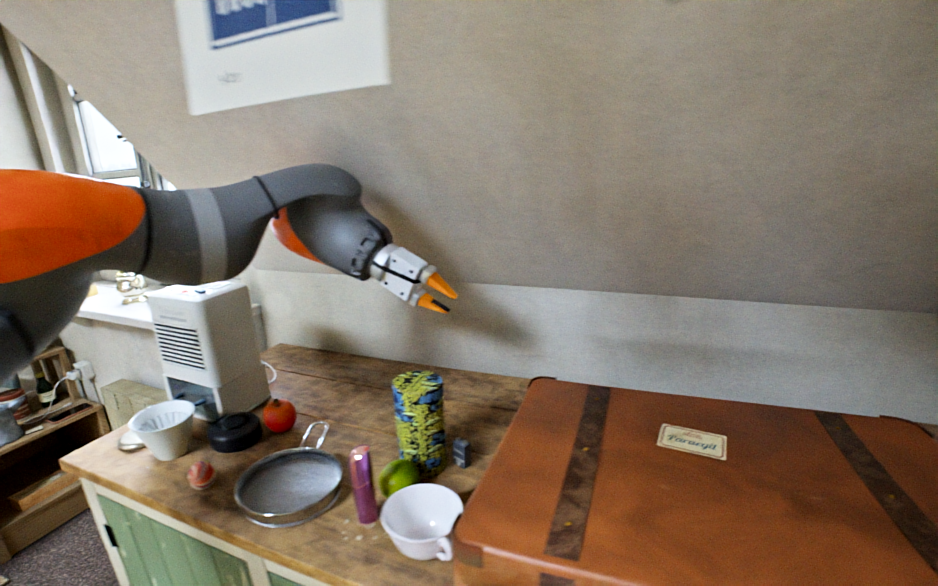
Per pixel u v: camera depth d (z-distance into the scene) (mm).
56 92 1427
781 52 424
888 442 460
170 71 649
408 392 634
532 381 665
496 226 799
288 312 1206
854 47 403
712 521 372
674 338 864
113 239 454
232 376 819
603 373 936
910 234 570
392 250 691
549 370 979
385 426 822
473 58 527
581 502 407
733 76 460
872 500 380
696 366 862
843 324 744
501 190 717
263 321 1252
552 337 955
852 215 569
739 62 445
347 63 222
